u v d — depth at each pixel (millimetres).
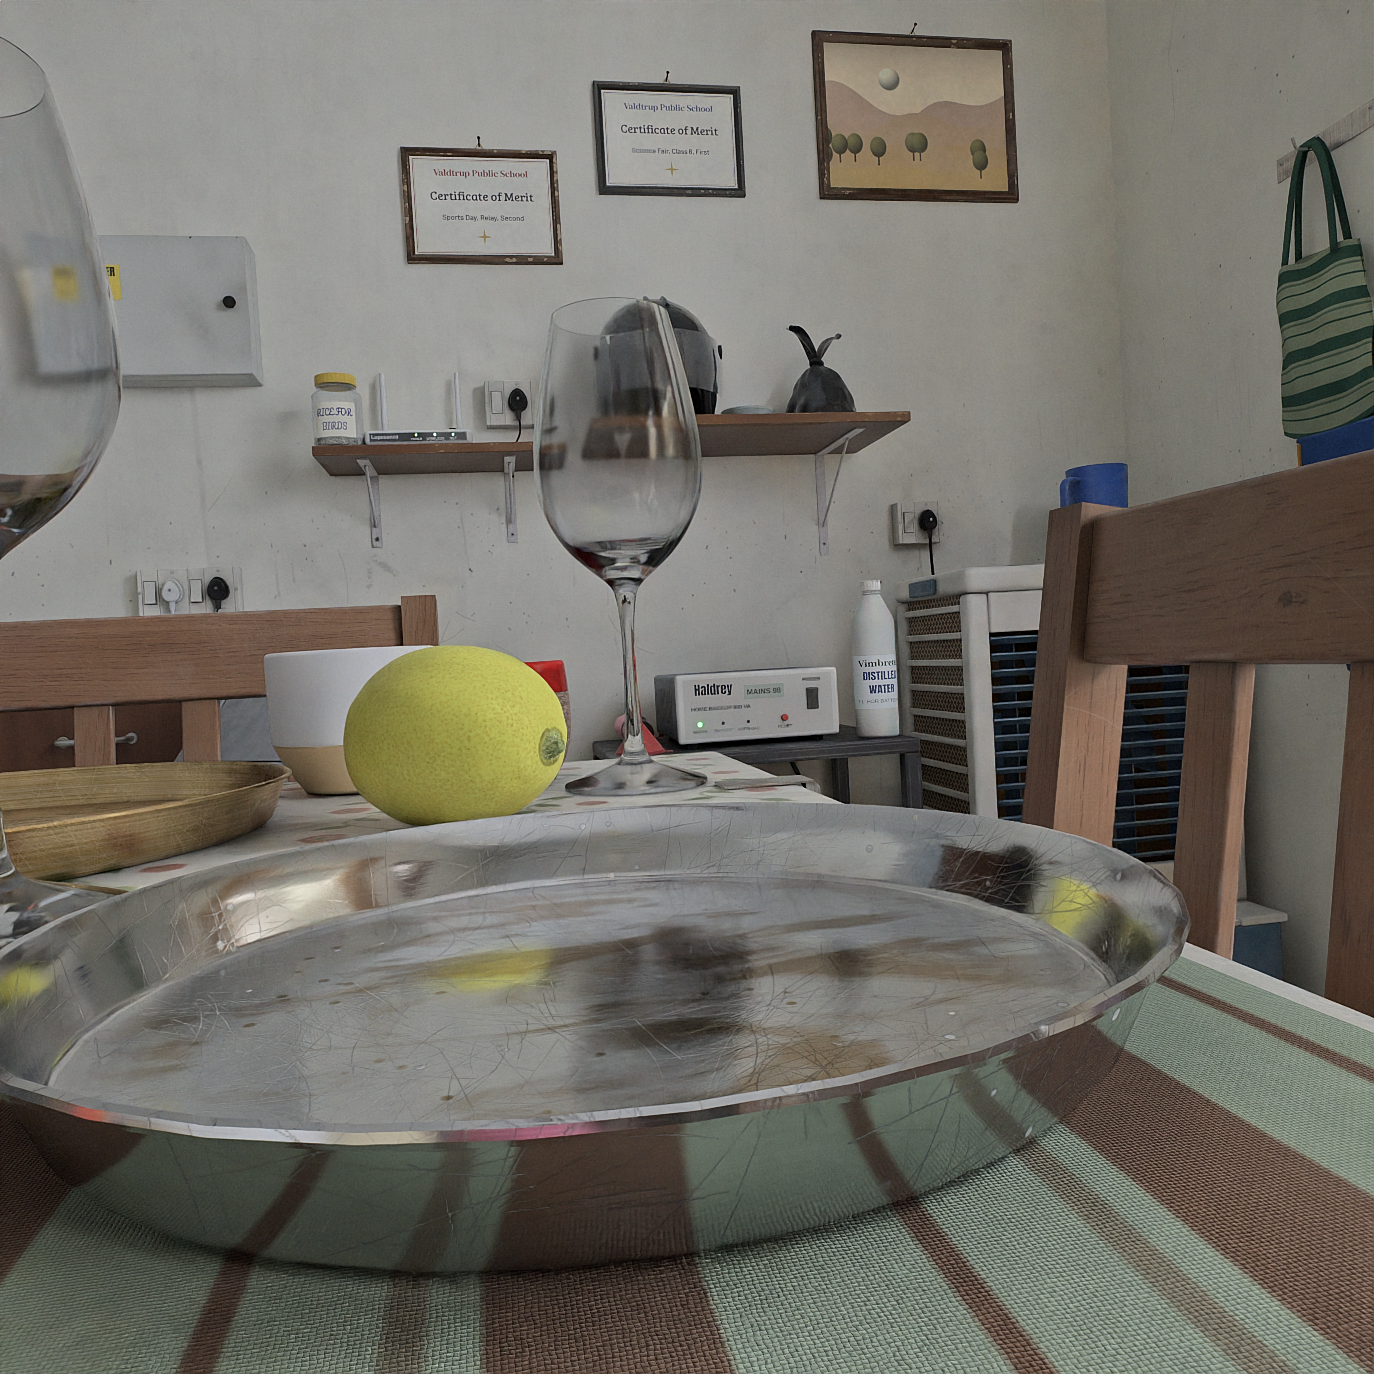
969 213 2229
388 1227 99
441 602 2053
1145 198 2179
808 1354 90
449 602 2056
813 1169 102
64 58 1920
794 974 186
